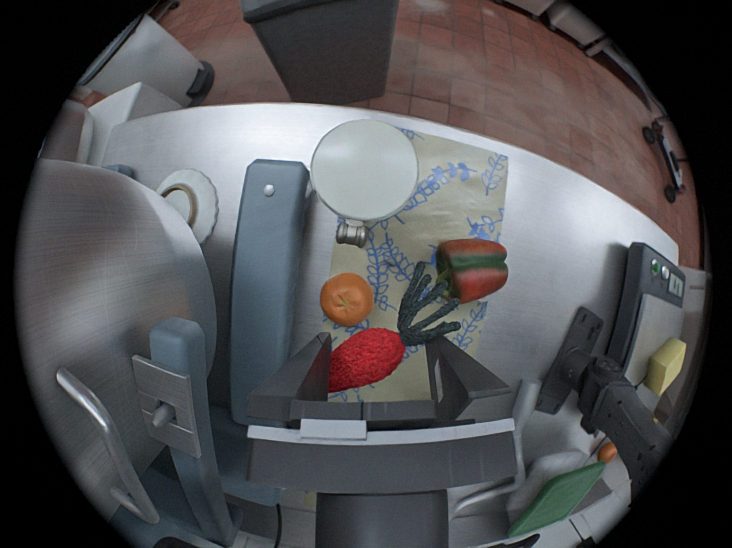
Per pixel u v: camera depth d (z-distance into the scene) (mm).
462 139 337
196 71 834
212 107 328
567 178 341
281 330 330
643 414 152
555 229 354
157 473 204
